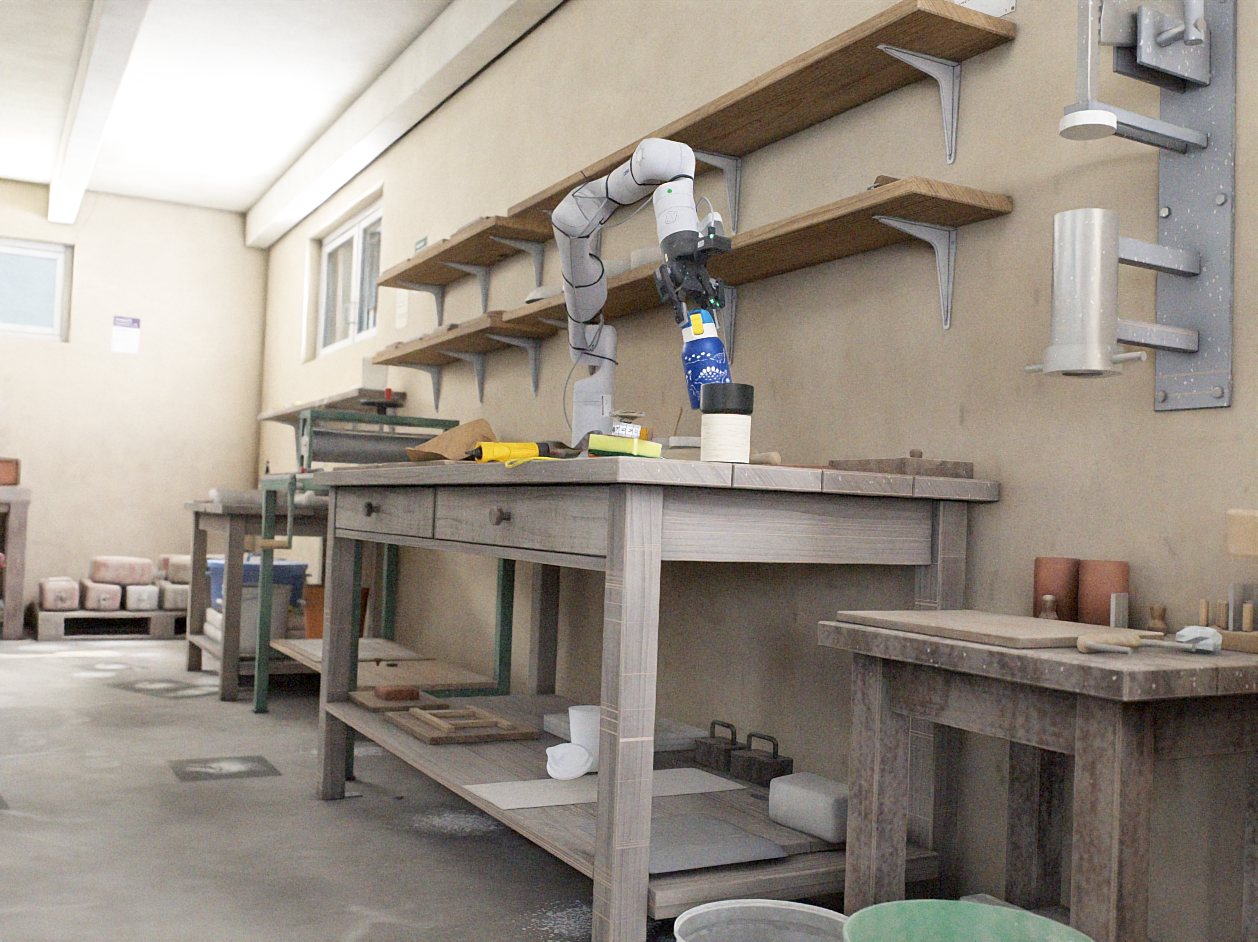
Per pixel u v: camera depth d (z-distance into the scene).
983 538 2.032
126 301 6.990
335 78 4.941
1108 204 1.836
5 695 4.397
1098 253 1.544
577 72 3.559
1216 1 1.675
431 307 4.619
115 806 2.897
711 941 1.595
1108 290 1.546
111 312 6.950
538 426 3.677
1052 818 1.777
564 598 3.455
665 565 2.962
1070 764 1.846
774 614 2.550
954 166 2.137
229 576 4.500
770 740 2.318
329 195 6.024
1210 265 1.666
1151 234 1.764
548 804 2.074
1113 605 1.594
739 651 2.659
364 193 5.543
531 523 1.986
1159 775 1.706
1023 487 1.959
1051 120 1.944
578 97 3.543
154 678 4.969
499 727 2.702
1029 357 1.962
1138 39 1.615
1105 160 1.844
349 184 5.787
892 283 2.270
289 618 5.014
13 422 6.698
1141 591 1.749
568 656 3.414
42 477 6.766
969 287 2.090
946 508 1.975
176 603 6.397
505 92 4.058
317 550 5.968
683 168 2.092
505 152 4.030
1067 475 1.881
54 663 5.278
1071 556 1.866
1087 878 1.303
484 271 4.112
